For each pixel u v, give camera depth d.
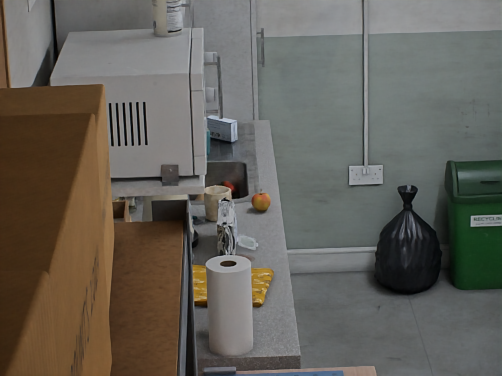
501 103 6.094
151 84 3.343
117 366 1.073
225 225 4.097
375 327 5.780
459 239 6.008
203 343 3.633
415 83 6.053
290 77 6.029
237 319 3.529
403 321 5.826
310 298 6.067
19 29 3.211
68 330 0.799
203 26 5.314
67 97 1.227
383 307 5.960
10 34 3.072
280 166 6.165
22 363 0.522
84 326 0.883
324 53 5.997
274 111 6.079
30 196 0.848
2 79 2.871
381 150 6.153
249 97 5.415
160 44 3.600
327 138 6.127
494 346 5.584
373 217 6.259
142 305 1.177
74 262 0.844
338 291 6.127
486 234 5.996
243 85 5.398
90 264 0.940
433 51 6.007
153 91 3.349
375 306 5.972
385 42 5.988
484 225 5.971
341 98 6.067
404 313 5.898
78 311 0.855
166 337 1.119
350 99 6.070
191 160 3.411
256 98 5.418
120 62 3.443
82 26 3.840
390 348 5.597
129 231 1.335
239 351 3.560
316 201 6.225
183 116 3.372
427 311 5.910
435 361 5.479
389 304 5.986
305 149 6.141
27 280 0.579
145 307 1.173
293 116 6.089
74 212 0.854
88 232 0.934
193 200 5.017
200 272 4.016
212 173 4.992
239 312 3.525
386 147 6.149
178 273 1.238
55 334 0.740
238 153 5.074
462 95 6.077
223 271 3.488
